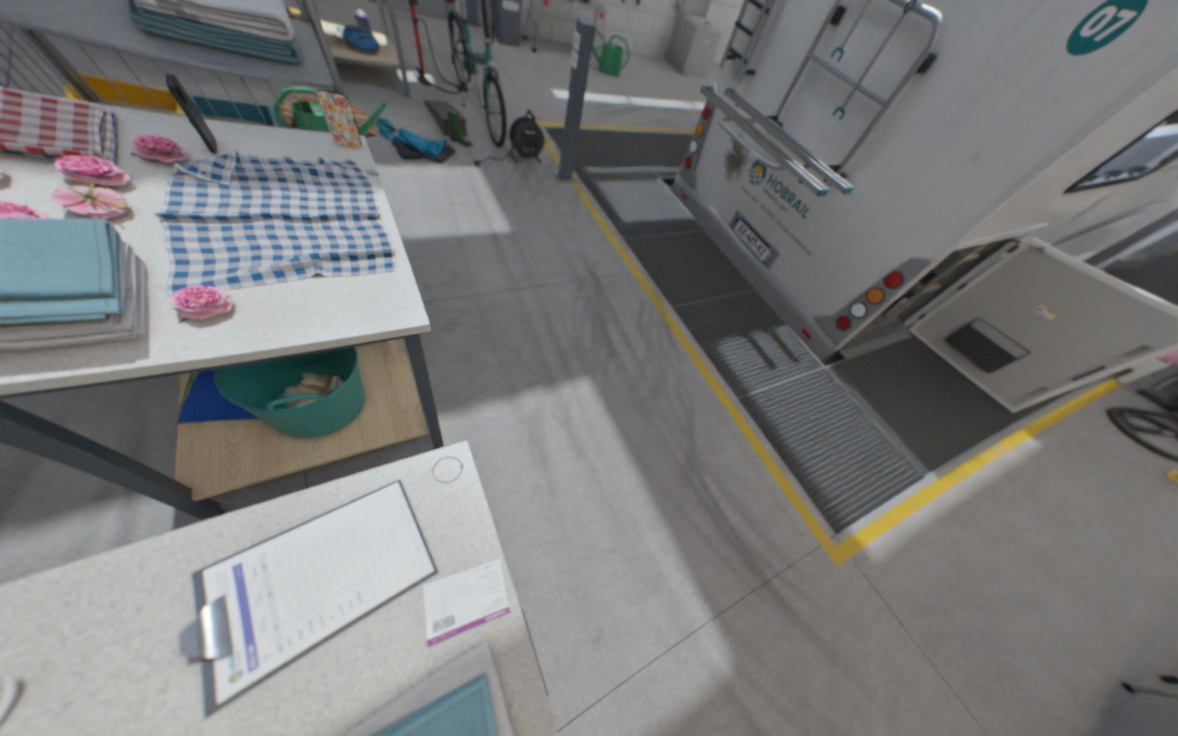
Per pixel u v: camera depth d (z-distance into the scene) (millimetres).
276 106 2621
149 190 1193
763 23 2812
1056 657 2039
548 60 5046
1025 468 2768
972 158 2145
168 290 1027
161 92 2574
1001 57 2020
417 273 2456
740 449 2278
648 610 1677
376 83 3637
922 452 2638
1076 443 3048
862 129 2524
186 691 661
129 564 728
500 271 2647
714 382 2535
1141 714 1996
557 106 4360
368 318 1118
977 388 3192
